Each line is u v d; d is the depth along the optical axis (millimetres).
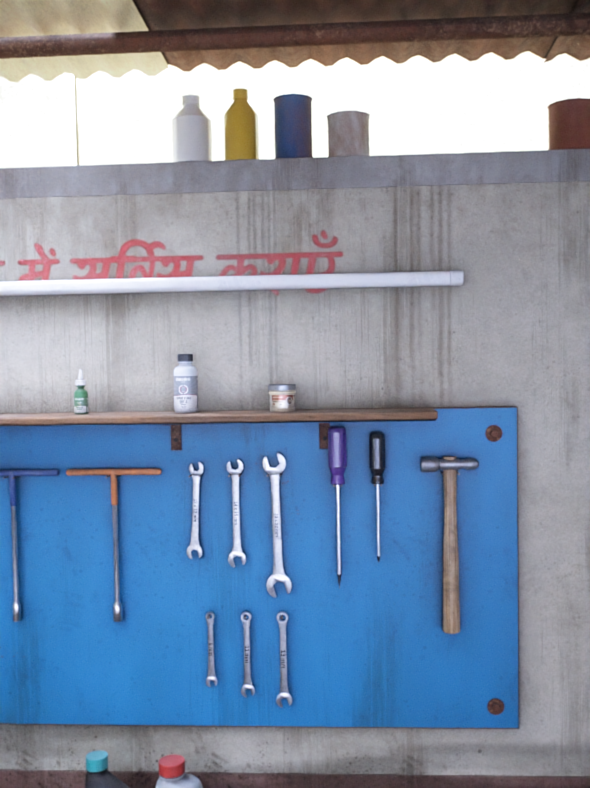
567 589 1619
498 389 1610
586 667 1623
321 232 1615
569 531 1614
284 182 1617
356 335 1622
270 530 1631
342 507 1620
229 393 1642
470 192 1597
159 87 1892
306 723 1643
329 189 1613
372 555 1621
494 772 1643
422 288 1610
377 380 1623
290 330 1629
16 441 1653
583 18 1504
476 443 1599
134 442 1639
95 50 1567
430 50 1717
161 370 1648
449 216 1601
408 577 1618
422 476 1608
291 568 1631
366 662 1631
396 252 1610
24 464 1654
